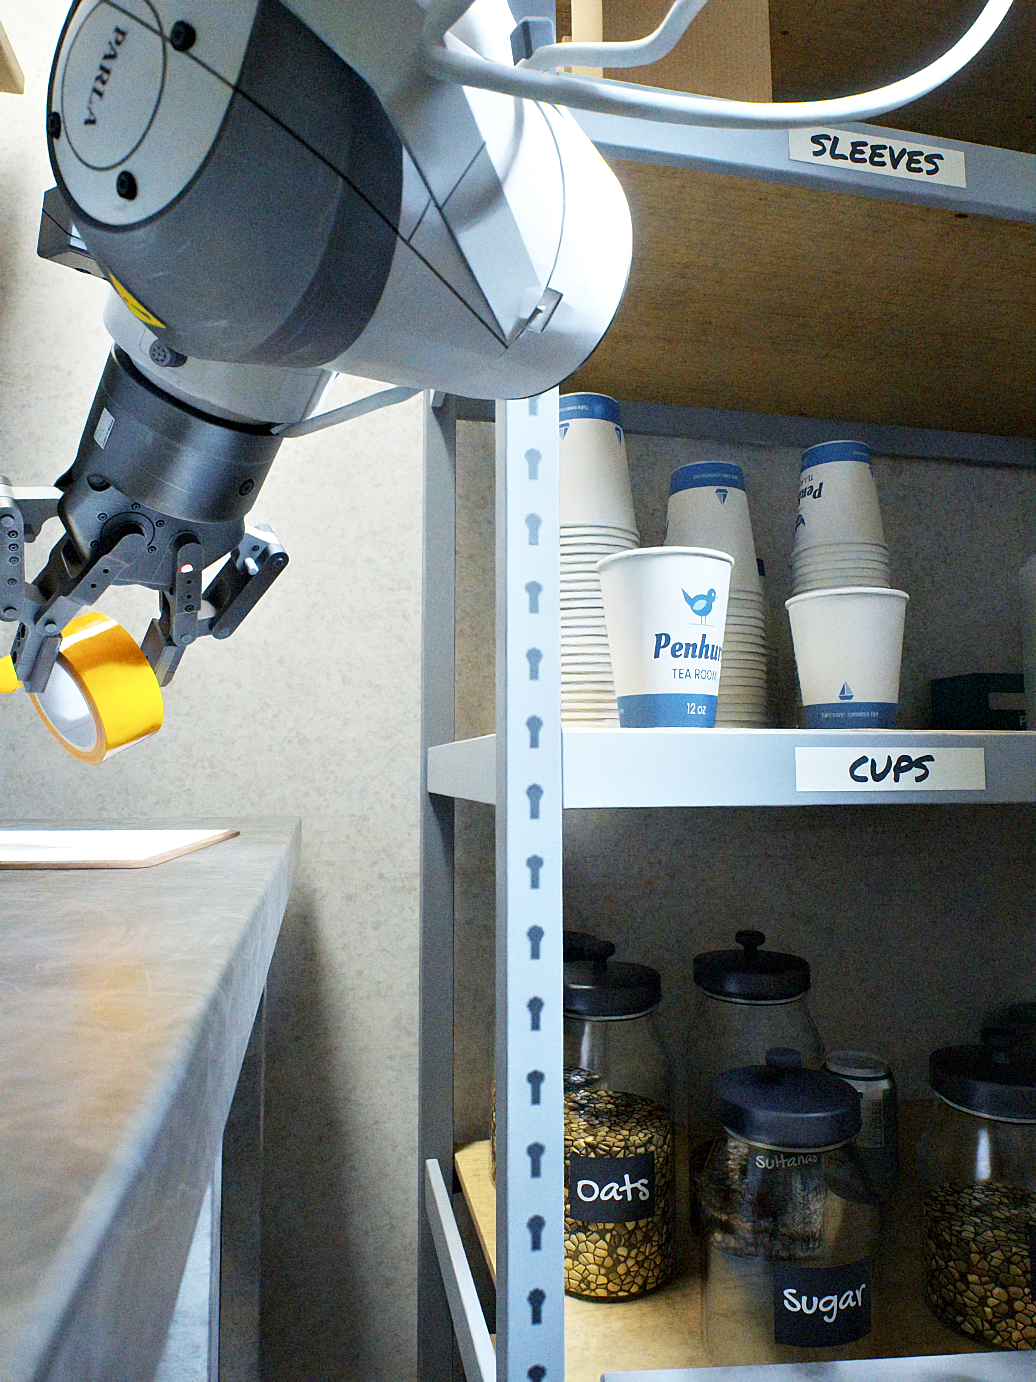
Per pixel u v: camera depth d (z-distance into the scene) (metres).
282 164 0.184
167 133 0.184
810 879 1.037
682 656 0.550
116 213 0.197
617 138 0.540
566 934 0.846
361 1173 0.905
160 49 0.181
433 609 0.914
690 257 0.718
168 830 0.630
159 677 0.457
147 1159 0.113
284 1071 0.898
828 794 0.531
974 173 0.594
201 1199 0.165
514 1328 0.465
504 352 0.276
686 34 0.591
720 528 0.726
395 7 0.175
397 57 0.177
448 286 0.234
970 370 0.921
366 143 0.190
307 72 0.179
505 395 0.314
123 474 0.356
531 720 0.495
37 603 0.395
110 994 0.184
